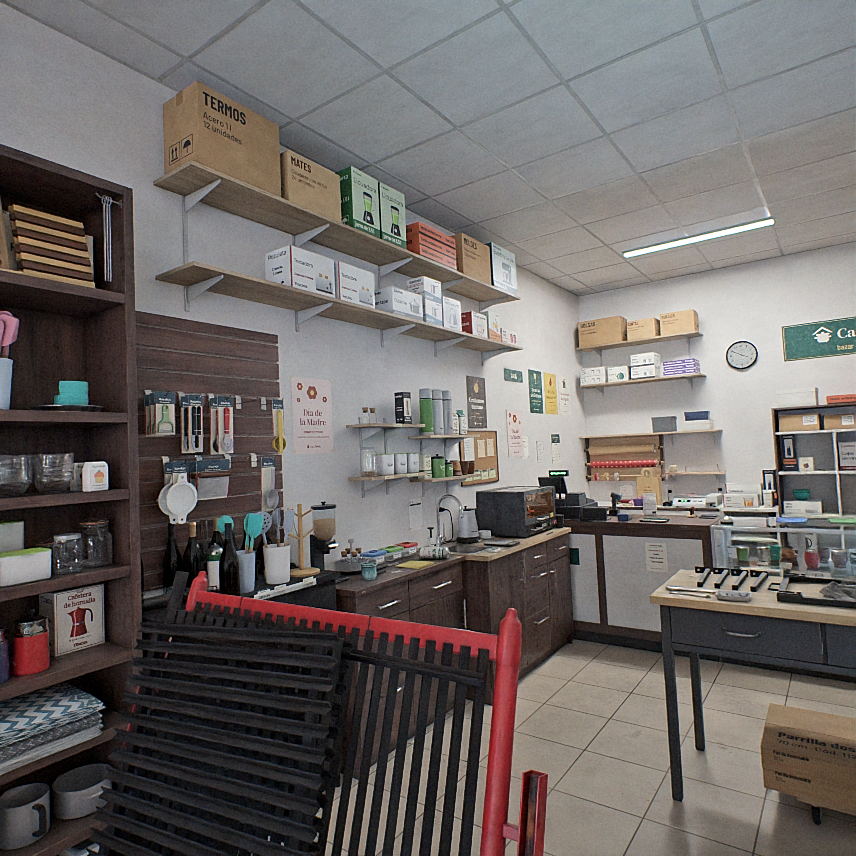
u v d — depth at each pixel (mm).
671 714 2532
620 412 6462
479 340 4304
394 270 3906
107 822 1069
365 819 2486
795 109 3081
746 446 5740
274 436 3003
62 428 2199
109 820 1071
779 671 3847
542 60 2596
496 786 849
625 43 2511
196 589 1351
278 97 2776
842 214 4595
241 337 2876
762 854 2170
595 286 6373
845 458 5094
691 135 3295
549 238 4834
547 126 3135
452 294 4535
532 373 5614
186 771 1017
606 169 3659
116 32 2312
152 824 1094
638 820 2398
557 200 4090
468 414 4603
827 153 3583
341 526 3380
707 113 3079
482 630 3573
